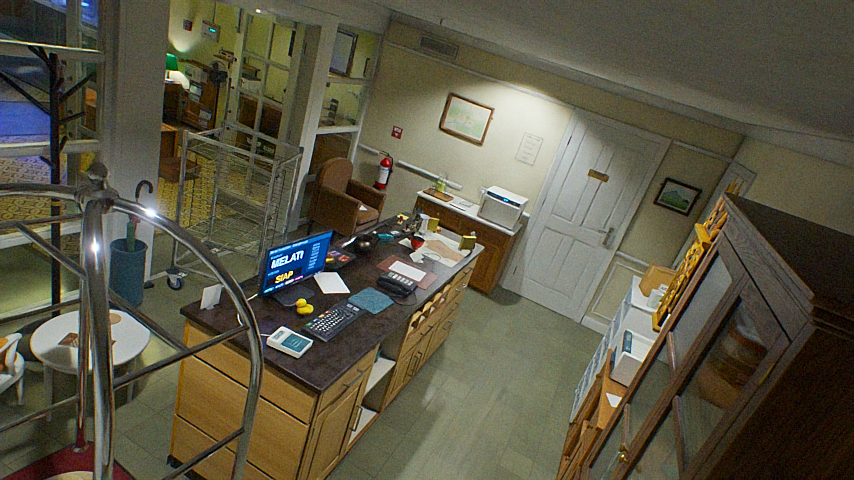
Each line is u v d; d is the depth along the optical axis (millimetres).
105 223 3309
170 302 3639
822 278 992
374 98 5643
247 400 1515
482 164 5351
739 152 4302
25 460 2322
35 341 2325
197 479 2441
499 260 5100
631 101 4630
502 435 3418
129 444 2539
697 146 4520
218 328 2071
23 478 2014
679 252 4814
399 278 2890
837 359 930
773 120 2350
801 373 959
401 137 5640
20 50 2492
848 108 999
